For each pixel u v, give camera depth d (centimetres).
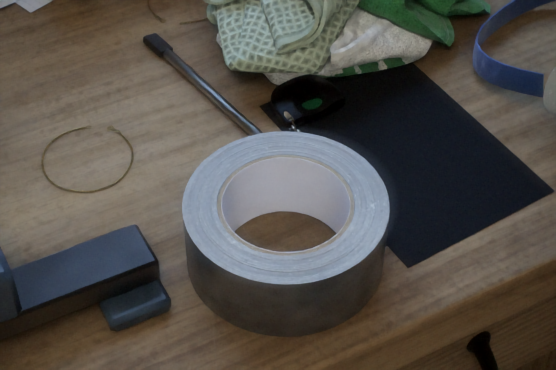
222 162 64.7
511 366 82.5
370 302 63.5
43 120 74.8
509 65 73.0
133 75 78.3
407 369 73.8
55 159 72.0
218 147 72.9
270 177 66.1
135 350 60.9
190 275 64.1
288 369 60.0
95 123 74.6
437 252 66.2
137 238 63.0
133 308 61.6
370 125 74.4
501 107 76.0
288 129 73.9
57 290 60.2
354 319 62.6
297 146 65.6
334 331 61.9
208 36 81.6
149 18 83.2
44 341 61.3
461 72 78.8
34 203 69.1
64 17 83.3
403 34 77.0
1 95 76.7
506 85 74.0
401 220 68.1
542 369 97.3
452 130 74.1
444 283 64.5
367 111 75.5
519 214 68.6
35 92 76.9
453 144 73.1
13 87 77.3
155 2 84.7
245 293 59.4
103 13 83.7
